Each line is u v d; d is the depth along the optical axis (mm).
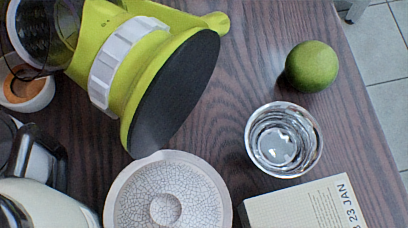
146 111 291
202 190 347
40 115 430
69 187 406
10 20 339
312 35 472
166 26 338
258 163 365
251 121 378
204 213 338
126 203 342
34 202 248
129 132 292
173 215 325
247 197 408
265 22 476
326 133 433
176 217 321
